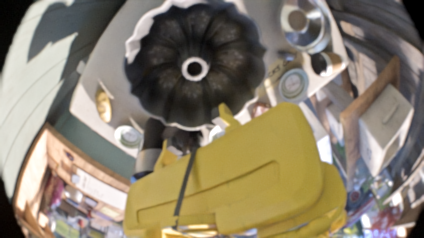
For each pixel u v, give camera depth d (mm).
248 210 83
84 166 457
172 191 127
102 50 298
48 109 335
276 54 366
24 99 142
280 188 80
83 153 449
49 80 255
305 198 69
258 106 431
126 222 132
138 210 142
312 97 1216
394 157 809
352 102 533
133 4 249
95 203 634
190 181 122
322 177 70
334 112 1209
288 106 105
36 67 151
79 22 233
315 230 63
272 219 74
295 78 402
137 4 251
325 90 693
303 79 402
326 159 747
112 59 320
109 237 5087
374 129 433
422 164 175
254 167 97
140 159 320
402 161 610
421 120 272
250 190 93
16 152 134
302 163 80
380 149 389
